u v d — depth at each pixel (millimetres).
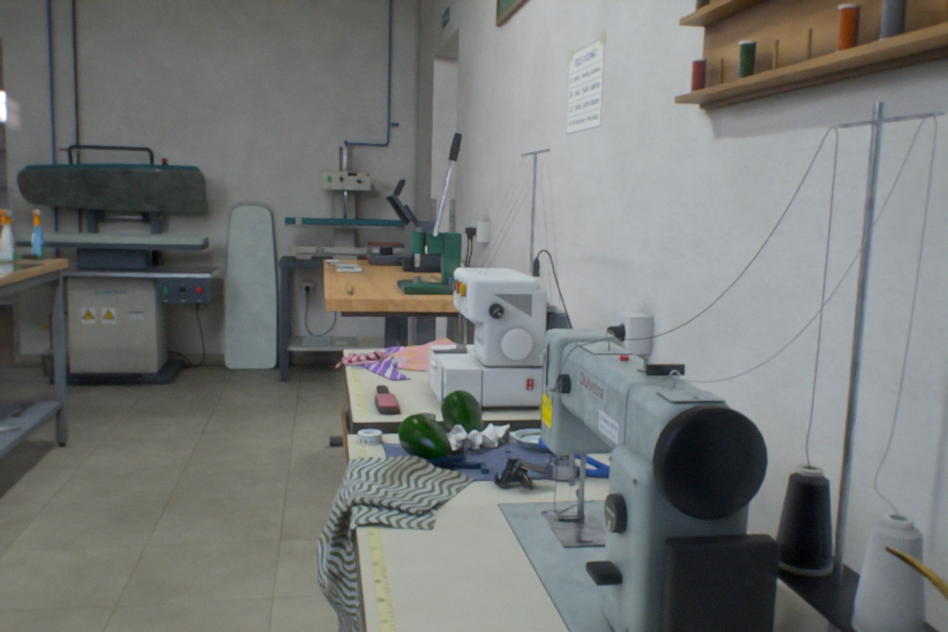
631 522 873
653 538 859
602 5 2109
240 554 2968
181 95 5889
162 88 5863
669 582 829
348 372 2269
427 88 5638
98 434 4356
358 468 1458
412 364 2359
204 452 4108
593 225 2170
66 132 5800
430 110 5474
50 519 3230
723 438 815
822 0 1154
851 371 891
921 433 980
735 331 1422
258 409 4946
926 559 971
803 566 942
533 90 2796
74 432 4379
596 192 2147
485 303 1864
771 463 1306
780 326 1282
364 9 6011
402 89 6126
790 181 1257
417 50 6107
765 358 1325
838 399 1137
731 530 872
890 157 1036
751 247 1370
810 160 1206
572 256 2350
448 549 1150
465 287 1907
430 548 1151
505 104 3224
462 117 4216
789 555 949
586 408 1091
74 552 2946
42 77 5731
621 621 901
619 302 1977
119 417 4688
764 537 848
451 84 5341
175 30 5827
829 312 1159
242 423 4639
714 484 820
